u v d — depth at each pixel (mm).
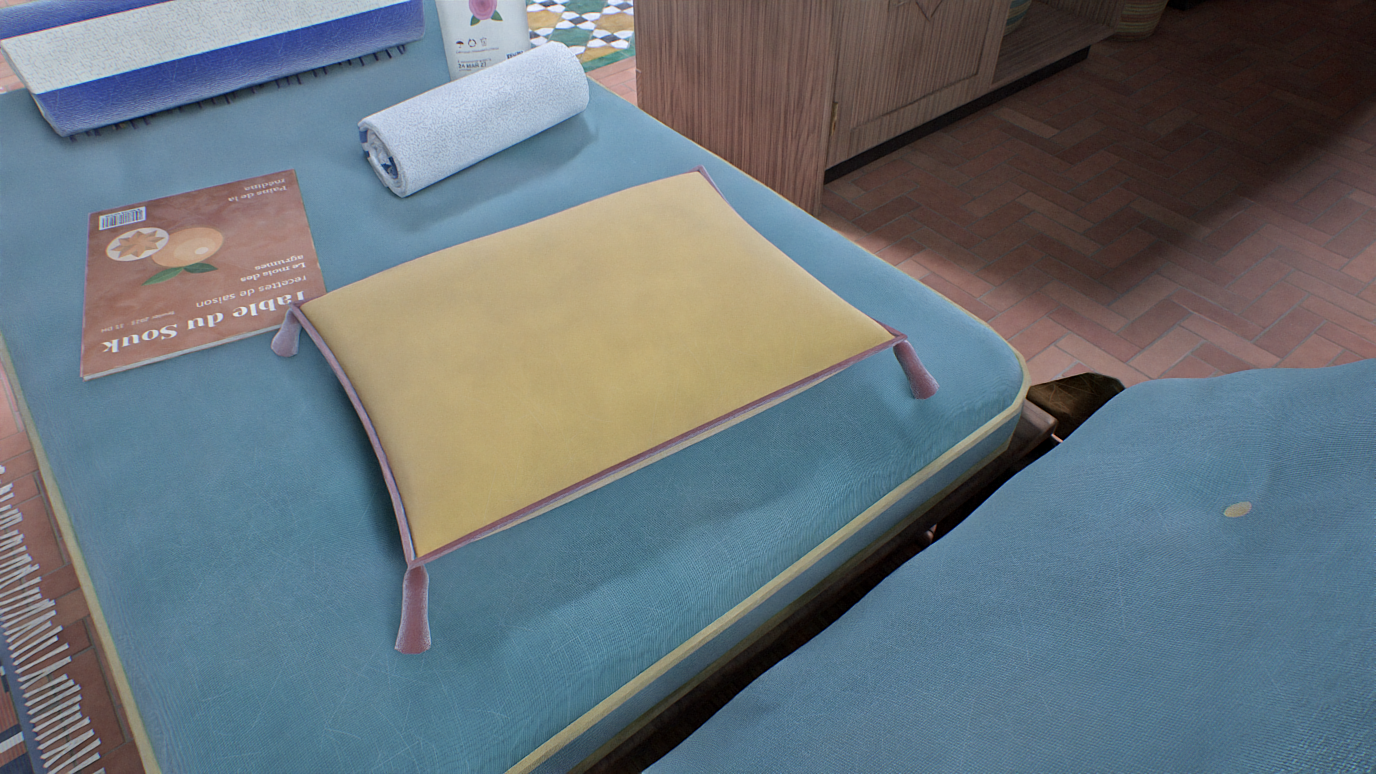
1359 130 1899
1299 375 567
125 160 1013
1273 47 2195
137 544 631
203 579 609
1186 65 2132
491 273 672
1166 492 509
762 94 1640
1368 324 1452
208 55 989
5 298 852
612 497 662
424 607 552
